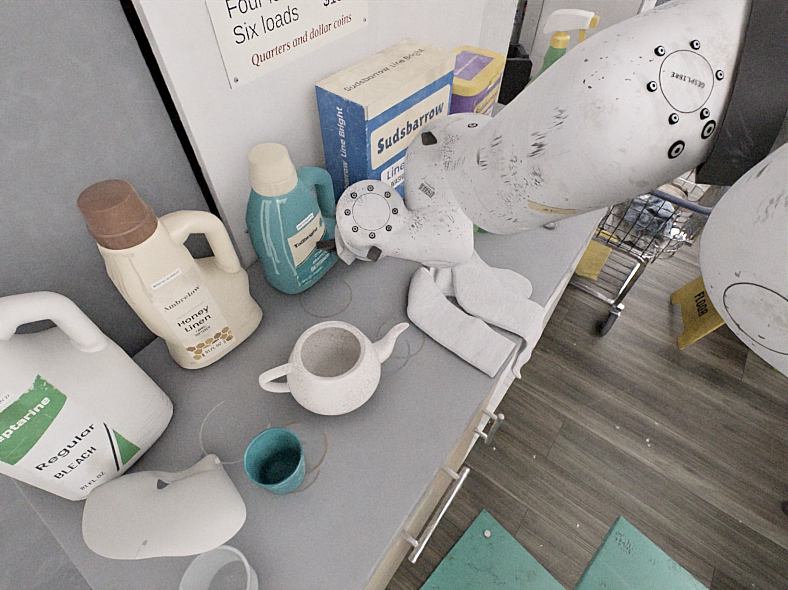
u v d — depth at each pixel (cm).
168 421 55.4
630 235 145.5
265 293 70.8
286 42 60.9
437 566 121.7
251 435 55.7
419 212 43.7
